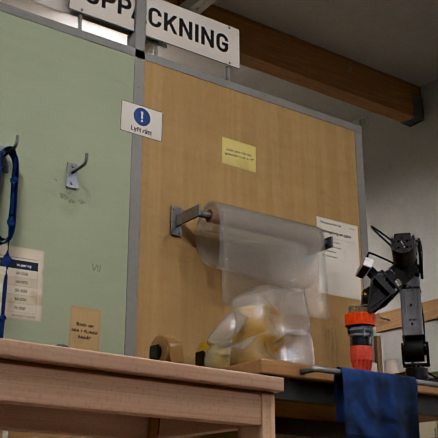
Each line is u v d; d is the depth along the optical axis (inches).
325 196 130.91
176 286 110.79
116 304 105.01
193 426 53.88
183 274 111.92
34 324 98.16
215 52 126.29
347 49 210.16
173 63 120.41
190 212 110.54
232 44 128.73
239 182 121.69
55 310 100.13
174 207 113.36
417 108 224.14
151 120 115.39
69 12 114.54
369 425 82.42
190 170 117.18
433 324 209.26
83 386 42.77
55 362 41.56
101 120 110.95
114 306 104.77
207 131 120.79
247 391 49.30
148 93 116.54
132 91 115.07
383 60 215.08
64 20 198.28
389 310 221.75
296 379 83.16
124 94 114.17
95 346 101.66
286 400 82.35
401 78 223.68
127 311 105.54
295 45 203.94
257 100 128.03
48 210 103.07
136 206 110.43
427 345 100.03
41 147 104.81
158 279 109.49
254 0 190.69
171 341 99.23
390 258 224.96
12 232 97.45
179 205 114.53
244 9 194.00
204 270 114.05
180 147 117.24
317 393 84.27
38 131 105.17
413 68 218.81
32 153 103.88
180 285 111.19
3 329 92.98
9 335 96.10
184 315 110.31
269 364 80.54
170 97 118.57
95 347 101.63
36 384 41.21
